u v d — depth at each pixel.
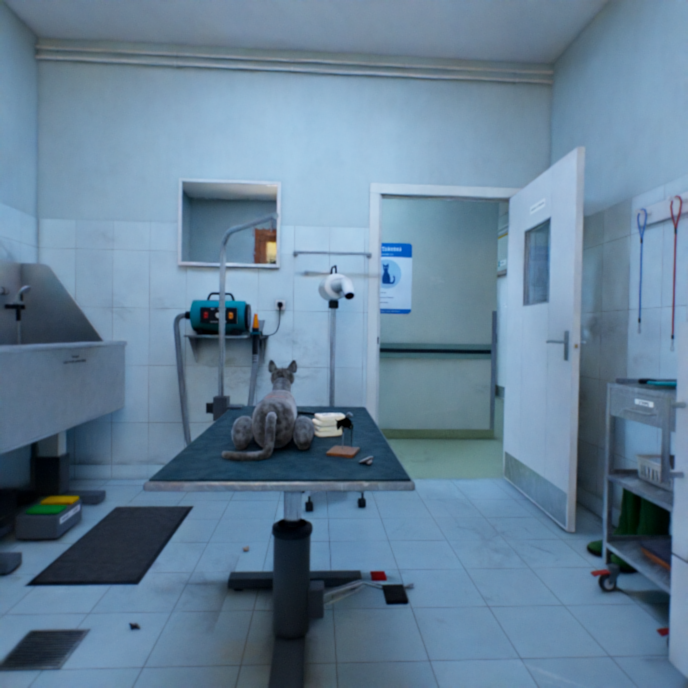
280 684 1.365
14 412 1.998
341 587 1.616
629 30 2.648
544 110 3.525
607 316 2.795
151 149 3.367
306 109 3.424
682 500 1.376
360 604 1.873
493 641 1.660
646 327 2.462
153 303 3.381
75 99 3.331
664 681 1.480
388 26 3.124
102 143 3.347
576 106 3.185
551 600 1.924
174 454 3.410
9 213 3.016
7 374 1.948
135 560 2.182
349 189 3.453
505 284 7.970
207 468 1.153
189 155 3.383
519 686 1.449
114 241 3.357
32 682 1.432
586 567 2.205
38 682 1.432
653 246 2.420
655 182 2.424
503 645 1.639
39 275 3.083
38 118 3.319
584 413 3.018
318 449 1.359
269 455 1.244
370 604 1.874
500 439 4.901
